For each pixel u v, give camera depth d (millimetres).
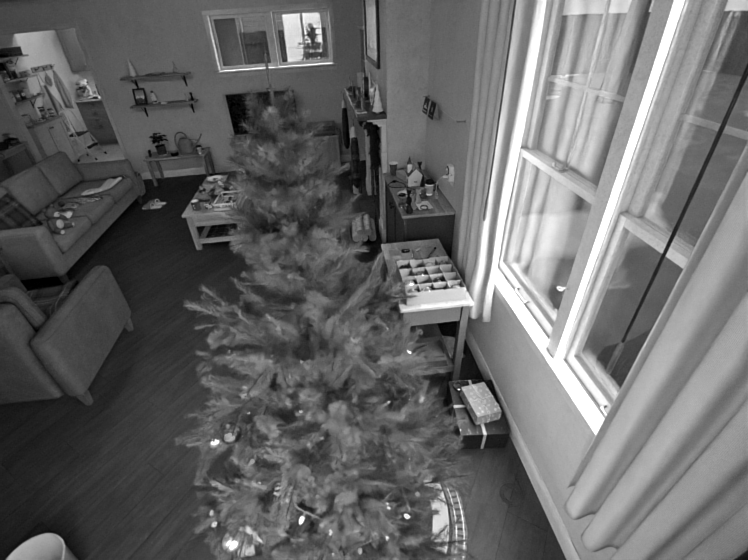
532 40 1369
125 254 4067
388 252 2481
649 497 1035
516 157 1626
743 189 651
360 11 5081
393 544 1210
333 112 5777
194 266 3798
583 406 1434
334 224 937
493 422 2076
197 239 3990
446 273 2134
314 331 1043
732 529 731
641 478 967
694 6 920
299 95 5591
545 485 1811
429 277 2118
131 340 2949
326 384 1102
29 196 3913
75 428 2314
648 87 1023
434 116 2956
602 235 1291
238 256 3916
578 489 1244
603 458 1106
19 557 1536
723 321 798
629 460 1117
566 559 1646
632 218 1203
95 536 1808
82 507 1923
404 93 3143
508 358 2103
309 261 964
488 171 1719
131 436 2255
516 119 1532
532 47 1382
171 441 2218
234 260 3855
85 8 4725
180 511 1892
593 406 1431
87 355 2404
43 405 2467
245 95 5314
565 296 1511
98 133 7774
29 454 2179
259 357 849
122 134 5620
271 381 1094
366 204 4809
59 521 1869
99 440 2240
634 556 1015
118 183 4682
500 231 1852
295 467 973
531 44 1377
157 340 2936
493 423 2071
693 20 938
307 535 1229
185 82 5305
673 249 1045
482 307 2169
